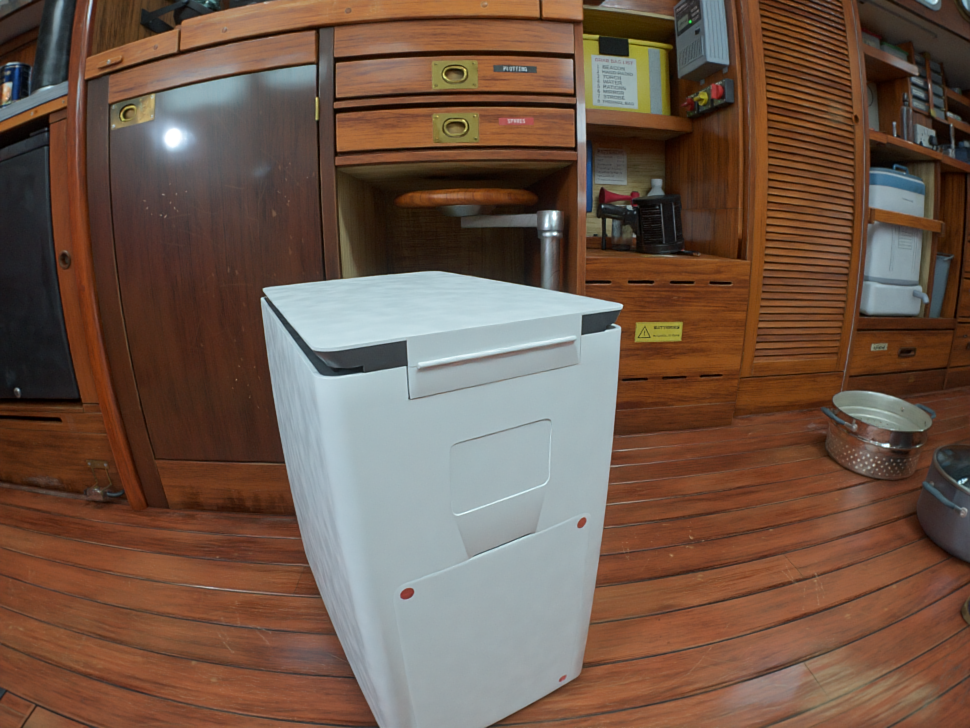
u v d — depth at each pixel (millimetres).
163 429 793
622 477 988
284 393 476
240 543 760
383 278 609
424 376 295
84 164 641
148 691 426
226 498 840
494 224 850
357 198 893
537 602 411
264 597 635
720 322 1134
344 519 295
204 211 693
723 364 1167
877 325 1240
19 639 428
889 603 513
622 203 1581
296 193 698
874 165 1417
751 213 1105
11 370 751
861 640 466
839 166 1085
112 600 567
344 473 284
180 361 759
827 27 965
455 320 327
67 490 843
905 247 1188
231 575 675
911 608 487
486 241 1317
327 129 673
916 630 445
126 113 636
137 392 771
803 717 383
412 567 326
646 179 1561
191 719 404
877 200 1168
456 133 690
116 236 688
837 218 1133
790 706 404
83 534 713
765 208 1108
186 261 713
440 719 389
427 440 308
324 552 427
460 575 352
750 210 1103
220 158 671
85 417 797
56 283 715
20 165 637
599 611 617
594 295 1097
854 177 1092
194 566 684
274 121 662
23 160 635
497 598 381
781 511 805
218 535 776
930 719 305
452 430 316
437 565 337
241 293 735
